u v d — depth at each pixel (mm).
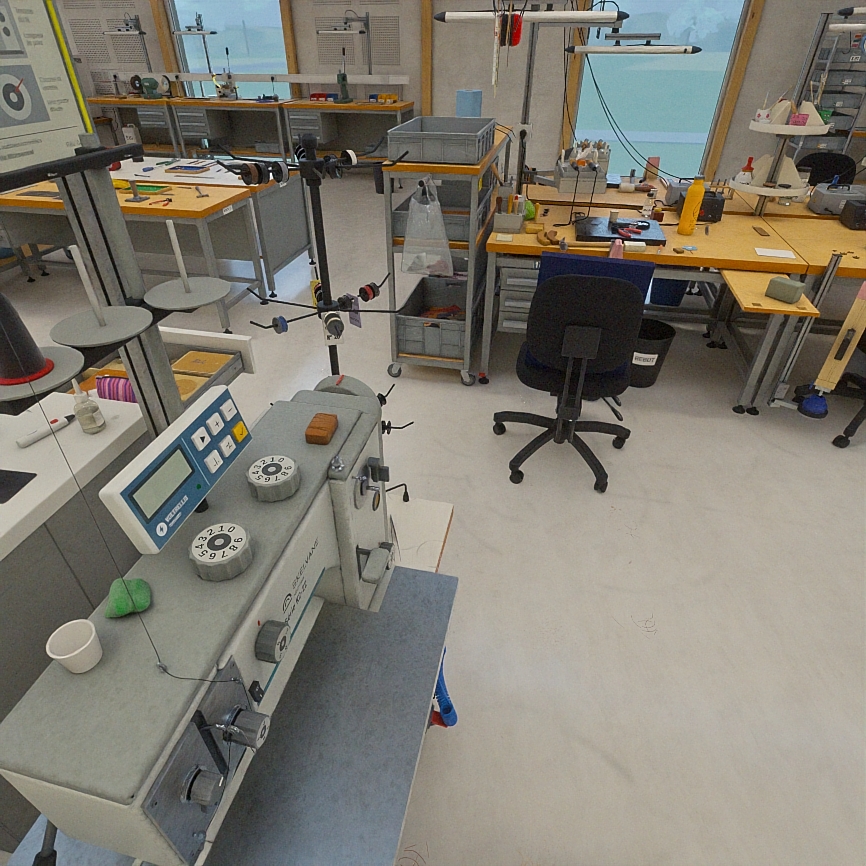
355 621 753
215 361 1611
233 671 475
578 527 2097
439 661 705
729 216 2908
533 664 1636
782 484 2299
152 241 3802
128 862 532
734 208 3046
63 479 1044
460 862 1242
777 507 2186
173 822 413
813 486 2288
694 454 2466
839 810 1325
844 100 5499
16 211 3300
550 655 1660
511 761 1416
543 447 2509
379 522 834
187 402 1433
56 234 3949
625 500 2219
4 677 972
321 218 793
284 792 582
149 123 7124
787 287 2046
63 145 810
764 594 1842
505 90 6735
